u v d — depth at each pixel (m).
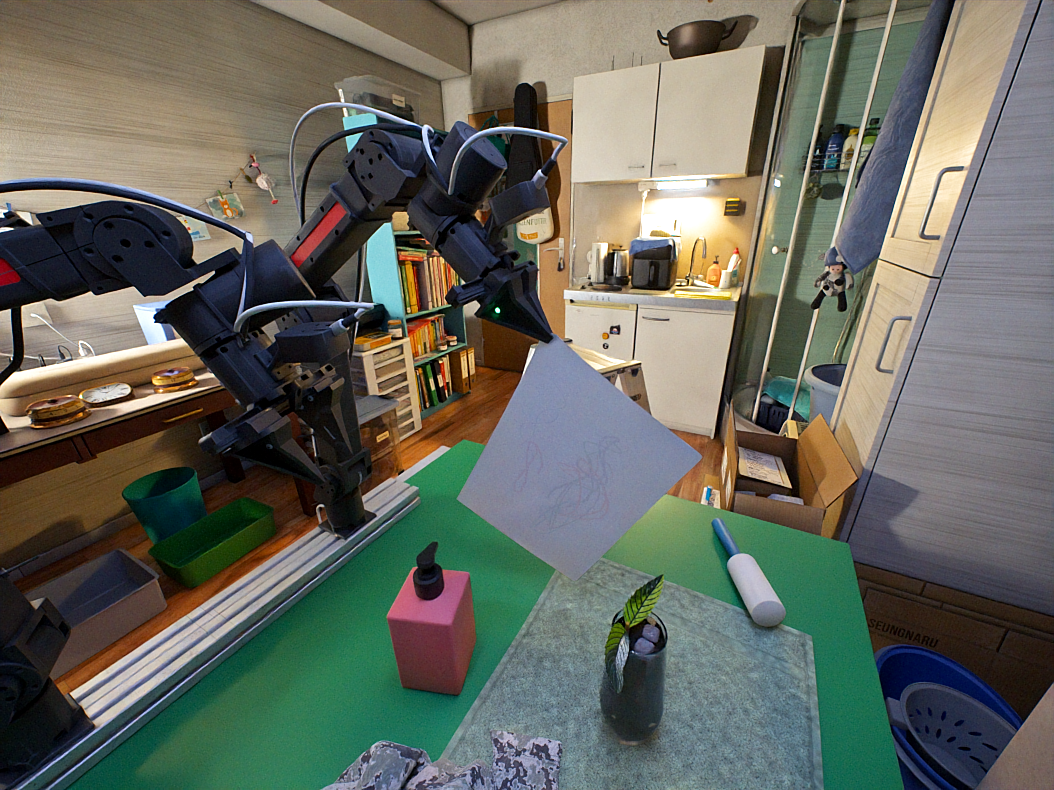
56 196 1.517
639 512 0.489
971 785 0.759
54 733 0.422
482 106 3.013
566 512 0.543
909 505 1.043
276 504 1.991
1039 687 1.013
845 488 1.024
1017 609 1.008
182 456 2.010
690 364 2.413
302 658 0.555
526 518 0.576
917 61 1.313
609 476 0.491
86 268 0.318
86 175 1.575
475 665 0.543
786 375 2.689
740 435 1.459
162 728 0.480
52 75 1.462
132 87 1.645
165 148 1.764
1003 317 0.845
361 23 2.180
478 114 3.040
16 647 0.374
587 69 2.628
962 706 0.899
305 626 0.599
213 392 1.440
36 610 0.405
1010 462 0.922
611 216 2.871
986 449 0.933
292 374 0.403
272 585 0.620
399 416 2.589
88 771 0.443
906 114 1.345
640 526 0.785
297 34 2.152
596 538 0.539
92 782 0.434
